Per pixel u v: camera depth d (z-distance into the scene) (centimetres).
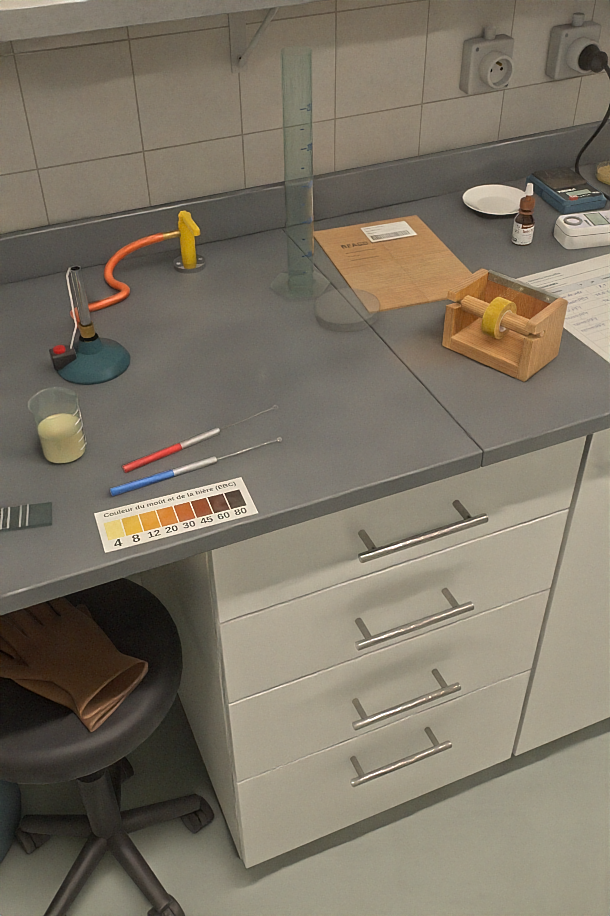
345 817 150.4
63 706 117.6
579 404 108.8
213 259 137.6
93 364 113.4
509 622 134.4
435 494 110.1
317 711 128.2
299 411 108.5
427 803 166.7
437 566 119.0
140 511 95.6
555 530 124.8
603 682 158.5
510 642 137.9
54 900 146.4
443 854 159.5
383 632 116.8
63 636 123.3
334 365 115.8
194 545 93.2
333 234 142.6
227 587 105.2
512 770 171.5
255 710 122.1
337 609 116.0
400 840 161.5
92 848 150.1
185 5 100.3
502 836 161.8
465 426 105.9
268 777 133.5
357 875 156.9
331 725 131.9
